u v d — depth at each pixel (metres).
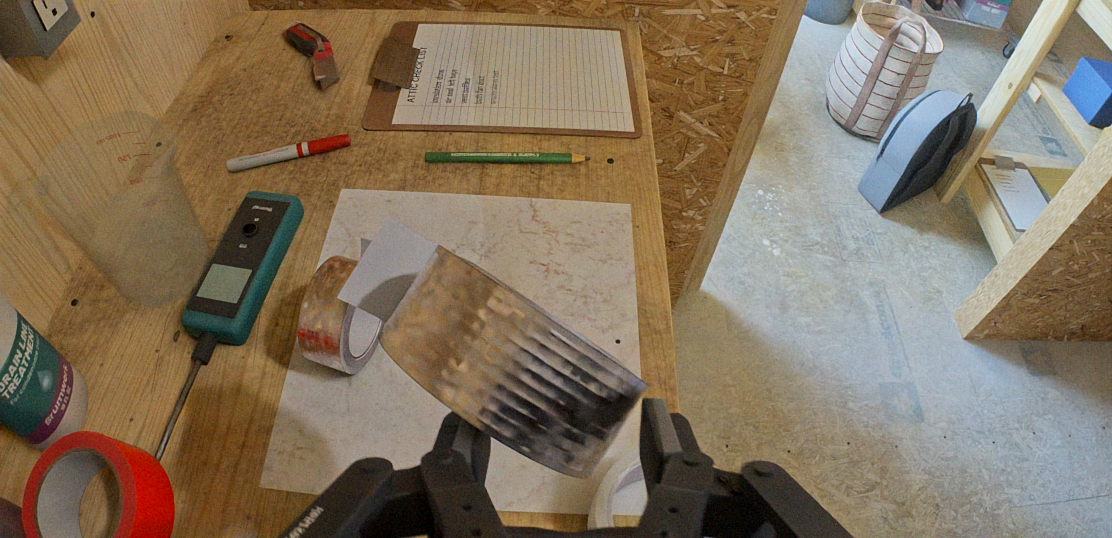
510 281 0.573
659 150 1.124
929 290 1.740
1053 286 1.430
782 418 1.467
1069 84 1.475
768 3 0.879
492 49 0.786
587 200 0.642
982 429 1.468
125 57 0.597
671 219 1.270
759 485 0.149
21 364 0.375
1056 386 1.558
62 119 0.507
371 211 0.612
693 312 1.638
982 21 2.556
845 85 2.044
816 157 2.053
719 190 1.360
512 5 0.898
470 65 0.762
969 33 2.785
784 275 1.734
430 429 0.482
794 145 2.080
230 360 0.503
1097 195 1.155
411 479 0.159
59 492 0.380
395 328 0.193
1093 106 1.393
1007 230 1.664
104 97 0.570
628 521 0.451
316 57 0.738
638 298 0.574
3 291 0.444
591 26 0.842
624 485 0.461
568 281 0.578
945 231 1.897
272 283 0.554
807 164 2.027
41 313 0.496
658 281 0.587
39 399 0.395
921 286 1.747
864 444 1.433
